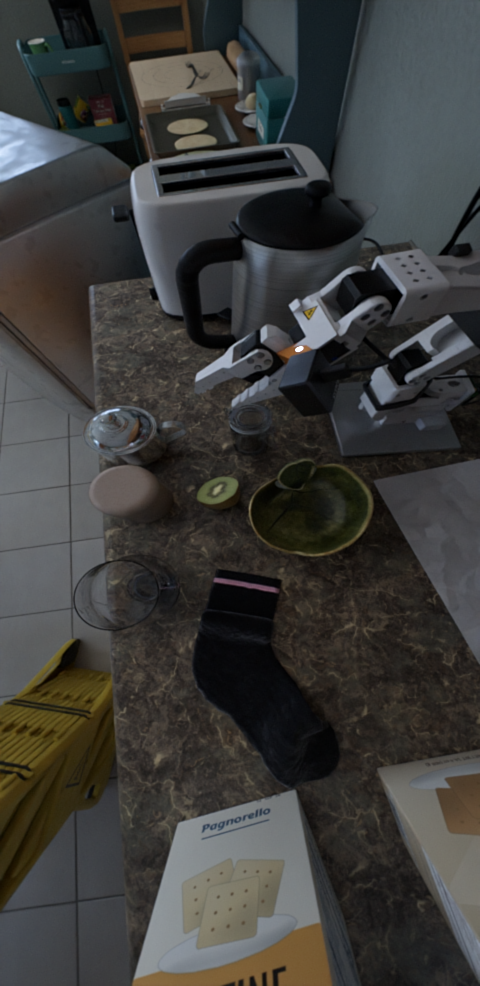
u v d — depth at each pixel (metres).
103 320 0.573
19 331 0.950
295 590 0.371
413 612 0.355
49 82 1.854
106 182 0.802
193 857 0.253
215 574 0.380
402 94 0.551
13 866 0.611
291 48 0.880
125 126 1.851
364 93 0.642
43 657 1.156
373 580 0.371
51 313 0.954
